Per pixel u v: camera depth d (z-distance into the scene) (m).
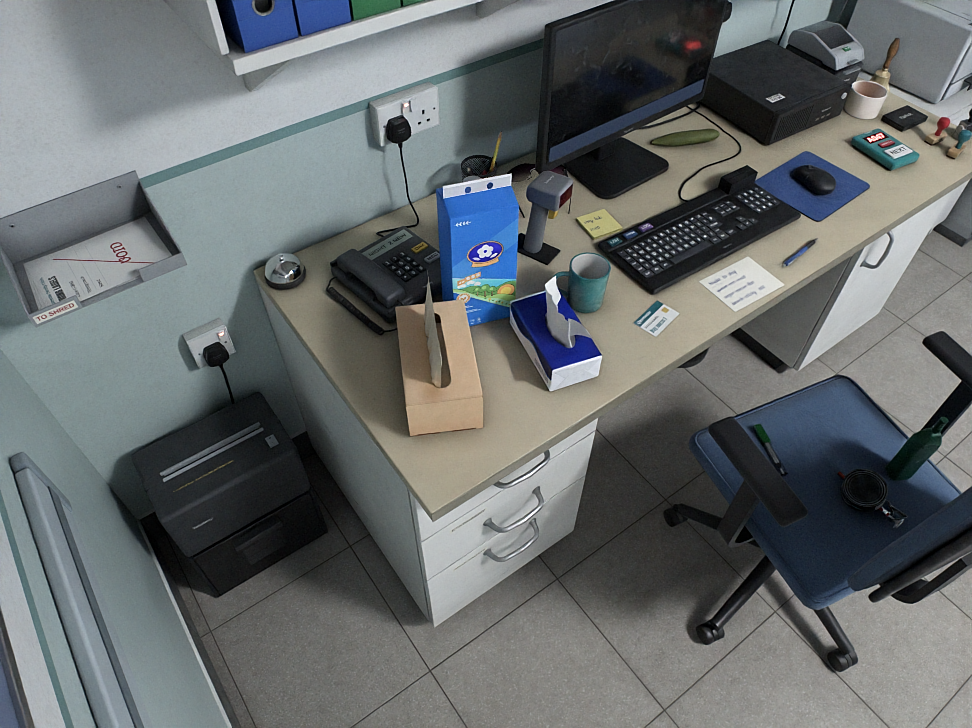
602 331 1.376
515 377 1.300
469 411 1.184
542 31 1.559
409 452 1.193
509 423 1.233
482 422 1.215
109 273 1.161
